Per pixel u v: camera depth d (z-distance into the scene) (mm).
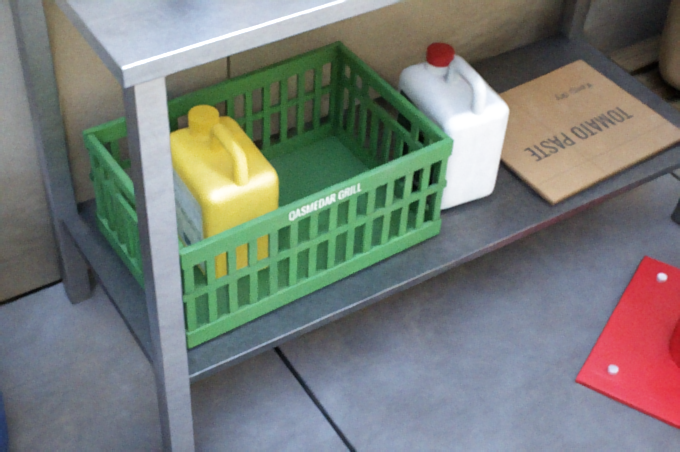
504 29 2366
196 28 1269
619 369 2000
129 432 1877
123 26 1266
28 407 1906
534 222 1970
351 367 1996
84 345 2009
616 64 2330
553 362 2022
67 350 2000
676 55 2385
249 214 1726
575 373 2006
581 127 2152
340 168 2044
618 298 2144
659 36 2638
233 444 1867
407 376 1986
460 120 1838
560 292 2149
